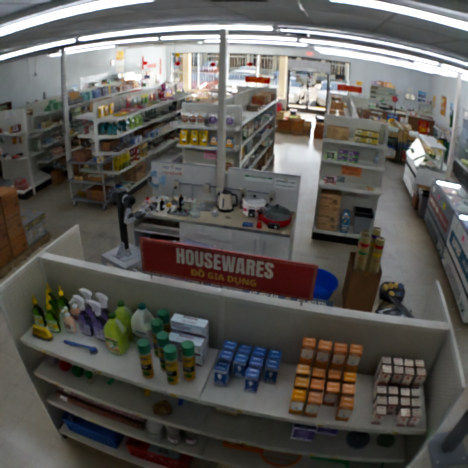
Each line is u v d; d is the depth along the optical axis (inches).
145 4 86.03
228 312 77.70
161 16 120.52
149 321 80.80
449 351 62.47
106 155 261.27
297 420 65.97
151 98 312.91
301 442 72.82
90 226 235.23
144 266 79.56
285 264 70.10
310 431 71.21
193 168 176.87
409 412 60.77
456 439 88.43
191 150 234.56
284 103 660.56
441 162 269.63
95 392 83.39
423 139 292.13
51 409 95.63
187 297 78.91
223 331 80.45
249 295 76.29
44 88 383.25
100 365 76.61
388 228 242.47
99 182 250.49
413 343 68.98
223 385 73.19
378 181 210.51
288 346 77.55
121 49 521.64
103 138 250.17
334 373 70.35
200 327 76.70
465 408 108.19
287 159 377.45
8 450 91.09
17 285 80.43
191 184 179.48
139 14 108.73
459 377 53.87
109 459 96.71
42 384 91.62
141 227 174.80
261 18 128.19
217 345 82.84
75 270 85.13
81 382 85.72
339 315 70.70
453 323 153.52
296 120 488.90
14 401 110.57
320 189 223.09
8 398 111.14
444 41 95.16
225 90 154.40
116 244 215.27
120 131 250.97
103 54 480.51
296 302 74.38
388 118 546.03
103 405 91.14
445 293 175.35
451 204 195.87
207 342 80.37
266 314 75.31
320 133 468.67
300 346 76.71
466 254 161.14
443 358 64.82
